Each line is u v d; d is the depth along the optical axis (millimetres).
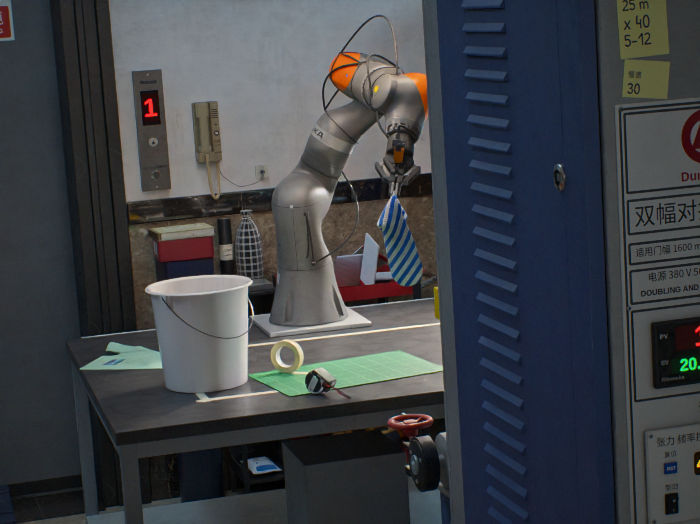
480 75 2155
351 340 4804
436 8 2366
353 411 4081
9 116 5976
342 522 4419
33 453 6164
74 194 5870
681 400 1951
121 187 5822
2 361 6086
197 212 5927
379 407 4097
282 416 4035
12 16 5932
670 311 1932
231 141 5959
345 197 6077
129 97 5834
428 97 2439
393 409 4107
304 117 6024
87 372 4607
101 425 5942
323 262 5010
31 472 6171
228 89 5930
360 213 6112
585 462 1973
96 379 4512
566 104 1916
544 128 1984
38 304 6095
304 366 4493
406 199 6156
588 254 1902
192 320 4230
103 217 5838
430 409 4143
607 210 1895
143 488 5990
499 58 2098
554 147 1962
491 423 2266
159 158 5863
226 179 5943
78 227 5860
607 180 1890
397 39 6084
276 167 6019
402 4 6072
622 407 1933
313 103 6026
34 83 5985
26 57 5965
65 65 5737
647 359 1931
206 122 5865
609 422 1938
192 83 5891
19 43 5952
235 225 5984
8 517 5391
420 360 4475
